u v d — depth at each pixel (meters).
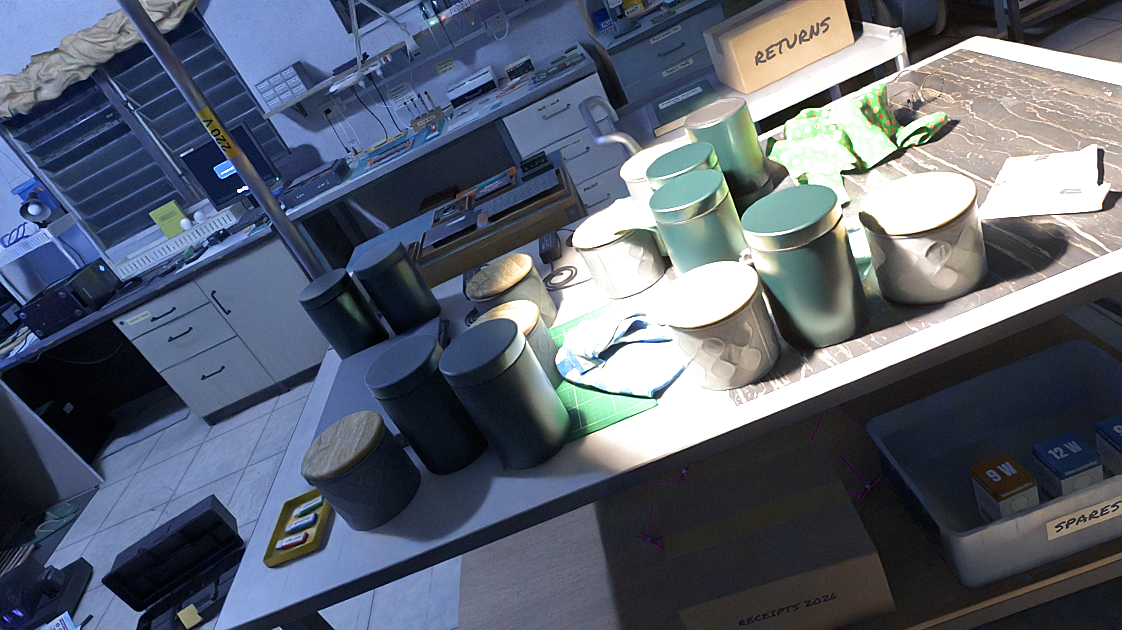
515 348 0.831
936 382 1.319
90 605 2.585
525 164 1.745
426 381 0.897
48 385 4.007
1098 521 1.001
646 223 1.085
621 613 1.299
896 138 1.142
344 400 1.222
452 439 0.935
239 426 3.327
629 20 3.050
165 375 3.282
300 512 1.028
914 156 1.106
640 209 1.114
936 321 0.788
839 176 1.138
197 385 3.318
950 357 0.768
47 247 3.679
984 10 3.119
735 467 1.468
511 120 2.887
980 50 1.321
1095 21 2.861
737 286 0.819
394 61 3.363
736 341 0.811
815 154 1.150
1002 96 1.139
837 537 1.059
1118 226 0.782
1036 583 1.026
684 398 0.874
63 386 3.965
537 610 1.390
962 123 1.124
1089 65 1.099
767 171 1.212
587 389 0.976
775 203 0.823
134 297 3.063
